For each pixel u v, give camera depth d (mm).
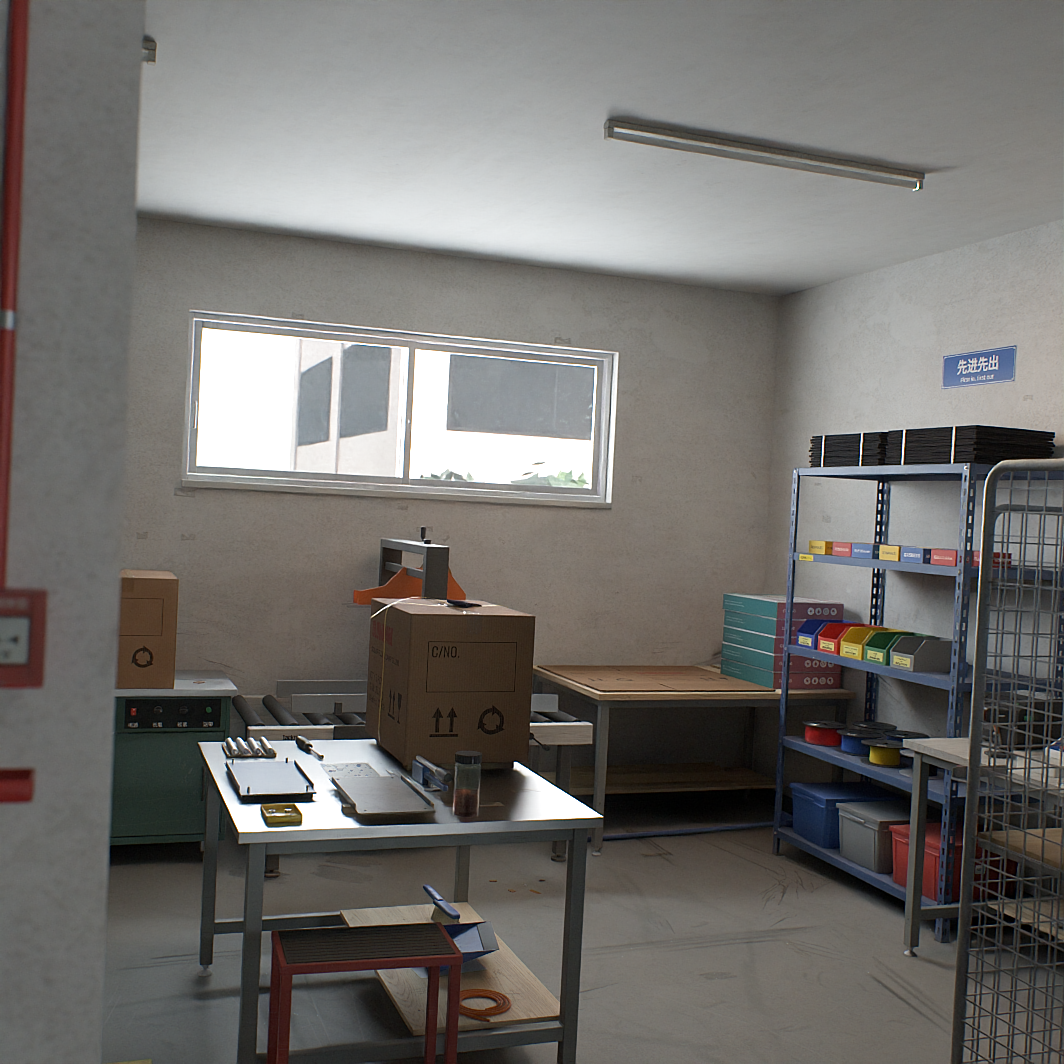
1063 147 3967
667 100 3710
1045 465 2473
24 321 1161
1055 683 4738
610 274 6450
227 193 5131
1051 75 3352
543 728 5363
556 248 5879
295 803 3234
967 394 5341
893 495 5800
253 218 5569
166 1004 3700
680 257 5941
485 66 3502
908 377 5729
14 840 1176
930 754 4322
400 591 5513
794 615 5943
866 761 5194
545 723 5406
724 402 6729
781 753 5686
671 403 6619
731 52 3304
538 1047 3533
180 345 5738
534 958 4233
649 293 6549
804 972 4230
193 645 5812
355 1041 3512
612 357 6572
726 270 6195
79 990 1201
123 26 1180
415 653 3635
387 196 5046
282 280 5887
